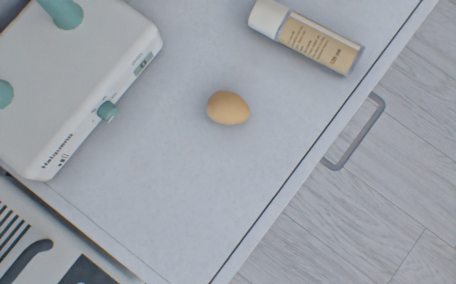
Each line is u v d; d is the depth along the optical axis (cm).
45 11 49.1
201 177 52.5
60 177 52.5
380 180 107.5
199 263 50.8
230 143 53.3
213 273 50.6
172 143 53.2
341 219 105.9
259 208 51.9
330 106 54.1
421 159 108.5
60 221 57.9
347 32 55.8
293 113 54.0
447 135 109.6
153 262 50.8
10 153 46.3
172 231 51.4
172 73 54.8
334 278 103.5
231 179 52.5
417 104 110.9
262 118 53.8
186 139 53.3
